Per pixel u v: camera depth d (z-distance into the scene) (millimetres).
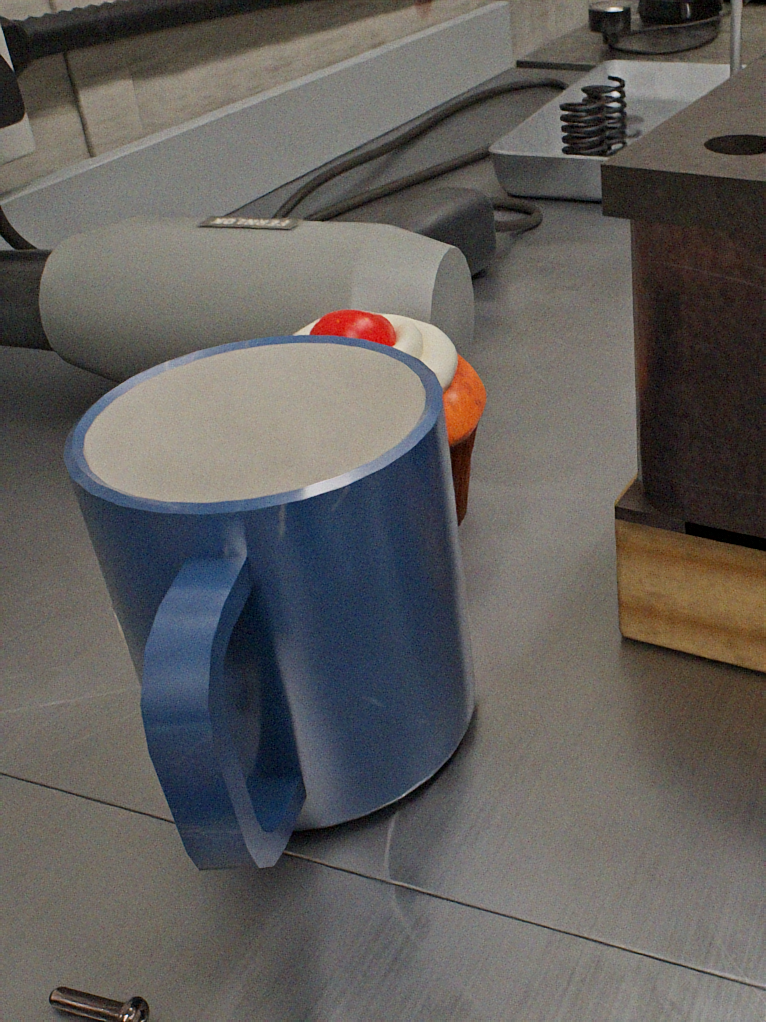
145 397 271
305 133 729
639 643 330
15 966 242
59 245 446
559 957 242
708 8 1178
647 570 315
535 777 286
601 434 436
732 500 282
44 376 486
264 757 254
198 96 676
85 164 568
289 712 248
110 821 276
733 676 317
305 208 676
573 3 1192
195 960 243
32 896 257
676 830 271
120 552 232
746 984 236
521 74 980
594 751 294
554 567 363
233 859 224
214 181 653
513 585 355
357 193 699
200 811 215
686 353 267
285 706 247
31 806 280
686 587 312
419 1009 232
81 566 367
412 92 847
